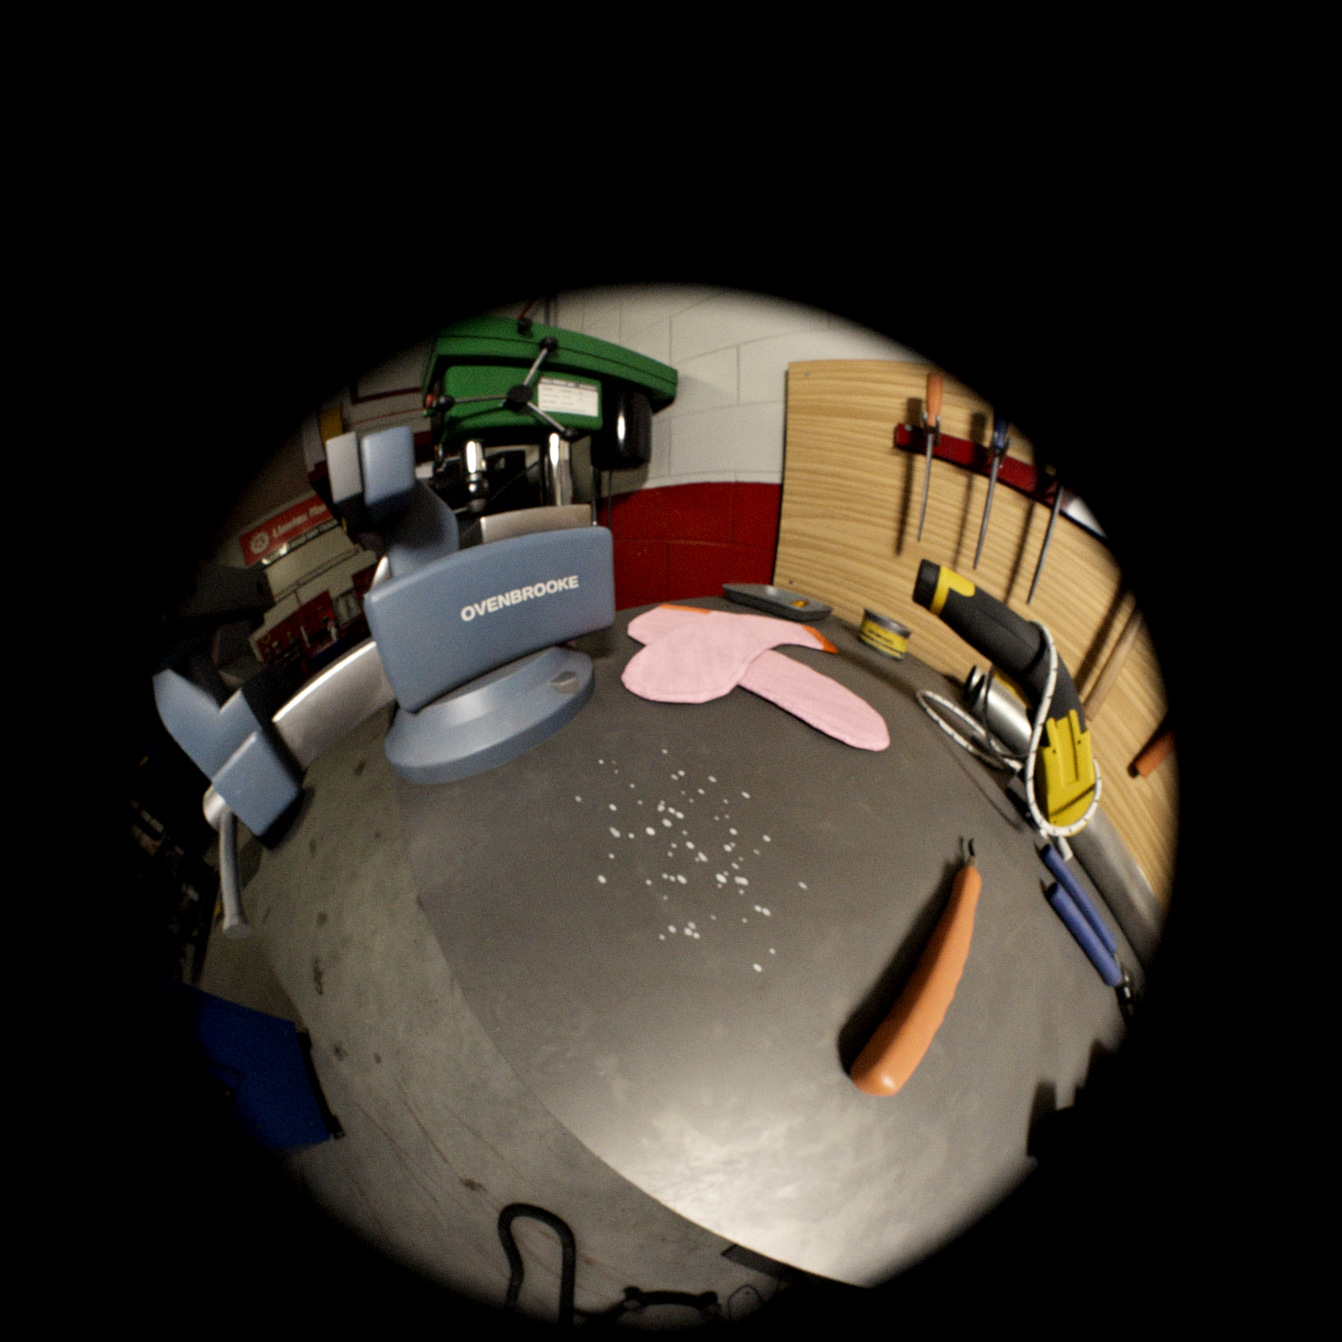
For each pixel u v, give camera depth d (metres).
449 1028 0.662
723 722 0.152
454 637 0.102
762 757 0.135
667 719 0.153
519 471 0.488
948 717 0.198
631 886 0.095
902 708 0.189
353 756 1.639
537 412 0.141
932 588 0.091
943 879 0.089
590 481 0.521
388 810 1.267
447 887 0.091
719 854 0.102
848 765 0.134
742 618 0.277
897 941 0.076
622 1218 0.255
